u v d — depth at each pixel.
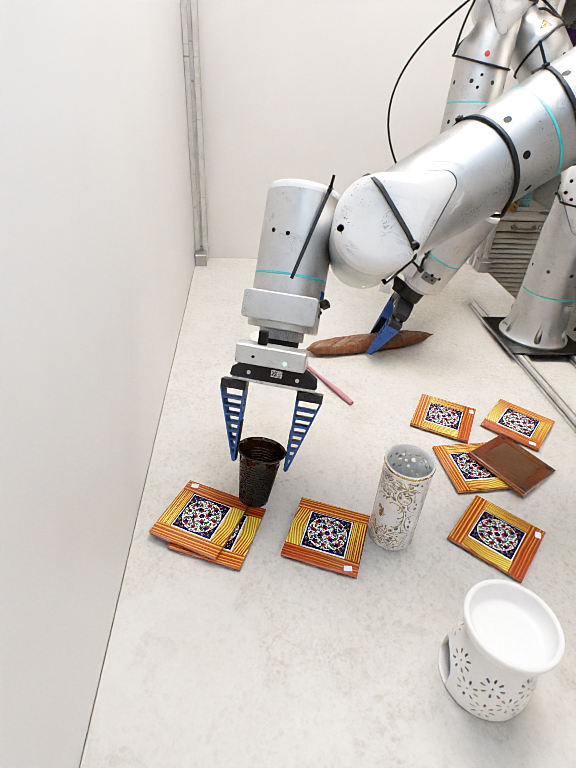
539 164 0.484
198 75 1.257
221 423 0.904
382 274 0.518
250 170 1.438
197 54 1.230
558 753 0.500
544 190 2.550
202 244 1.529
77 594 0.466
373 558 0.681
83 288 0.480
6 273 0.326
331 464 0.829
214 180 1.448
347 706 0.526
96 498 0.524
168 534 0.677
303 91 1.326
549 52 0.927
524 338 1.145
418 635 0.594
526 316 1.132
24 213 0.352
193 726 0.504
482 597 0.531
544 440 0.908
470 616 0.514
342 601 0.626
